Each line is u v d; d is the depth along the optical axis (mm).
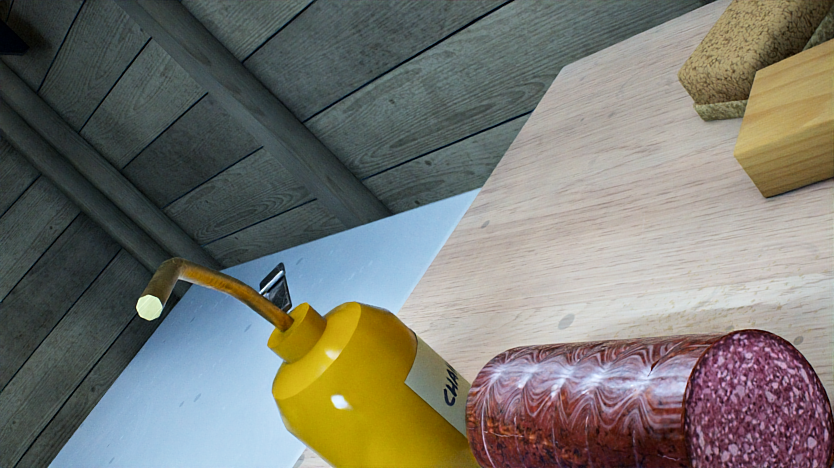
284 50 1092
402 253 874
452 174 1106
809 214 369
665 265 426
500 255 577
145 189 1774
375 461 382
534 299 500
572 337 441
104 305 1813
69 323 1765
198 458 871
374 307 406
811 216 367
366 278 898
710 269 396
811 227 361
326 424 373
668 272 420
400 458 382
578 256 499
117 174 1776
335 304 909
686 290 398
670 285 411
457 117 1007
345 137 1178
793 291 342
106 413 1336
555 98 722
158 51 1276
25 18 1450
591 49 808
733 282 376
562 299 477
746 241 390
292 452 715
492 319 520
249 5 1055
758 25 451
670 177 485
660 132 535
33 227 1752
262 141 1211
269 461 736
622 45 697
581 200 548
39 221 1761
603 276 462
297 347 384
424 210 921
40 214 1764
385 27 949
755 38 443
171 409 1076
